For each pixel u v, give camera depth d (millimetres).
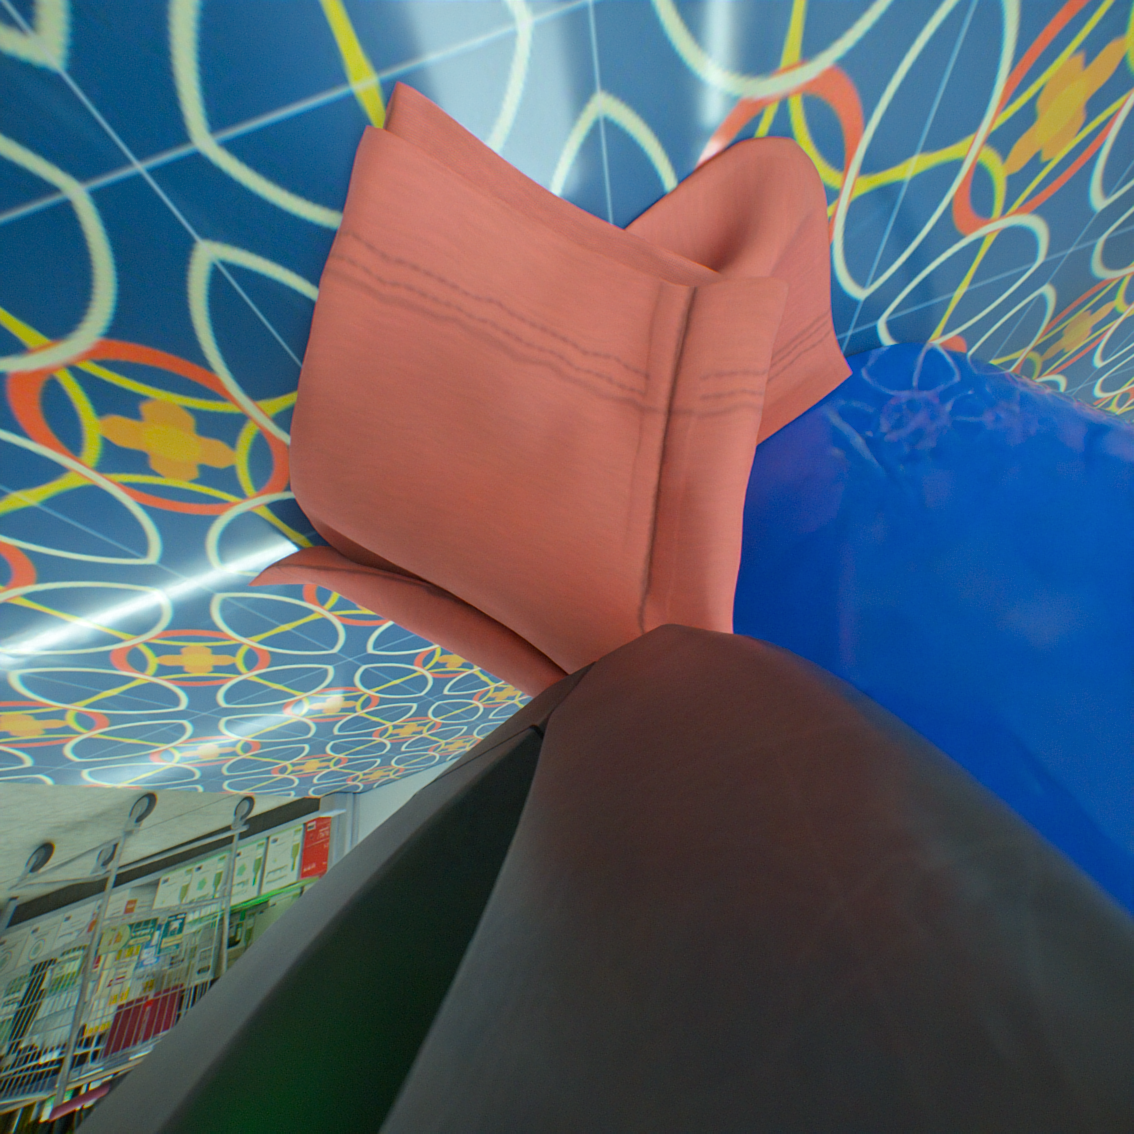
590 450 97
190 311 86
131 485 111
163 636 160
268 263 84
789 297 122
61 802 1738
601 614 83
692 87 82
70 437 98
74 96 62
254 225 79
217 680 194
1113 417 116
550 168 85
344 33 65
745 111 87
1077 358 193
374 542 95
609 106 80
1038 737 78
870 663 101
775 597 124
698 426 82
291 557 118
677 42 76
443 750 396
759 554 131
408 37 67
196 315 87
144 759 234
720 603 82
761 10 76
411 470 95
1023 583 89
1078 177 121
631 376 90
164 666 175
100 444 101
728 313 77
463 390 96
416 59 69
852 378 141
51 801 1705
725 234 97
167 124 67
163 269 80
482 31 69
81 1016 1458
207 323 88
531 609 81
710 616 82
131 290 81
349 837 394
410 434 96
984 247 130
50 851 2009
